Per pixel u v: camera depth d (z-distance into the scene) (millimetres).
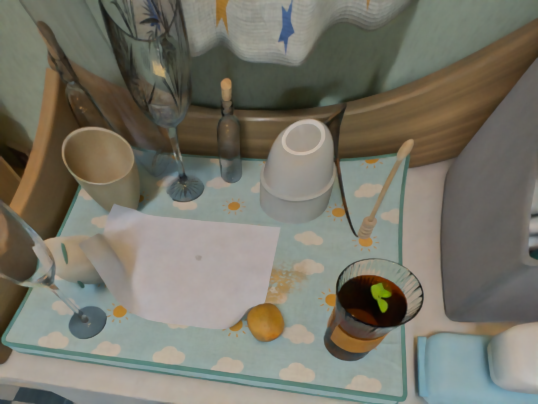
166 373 415
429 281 455
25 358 445
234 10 413
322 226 466
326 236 457
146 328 414
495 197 406
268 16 412
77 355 409
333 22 422
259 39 419
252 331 369
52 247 388
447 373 351
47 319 431
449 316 423
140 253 466
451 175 508
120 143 464
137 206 499
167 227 485
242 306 415
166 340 405
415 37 478
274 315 359
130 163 476
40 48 568
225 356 389
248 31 416
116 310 430
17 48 582
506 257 358
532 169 382
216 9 421
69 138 455
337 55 482
